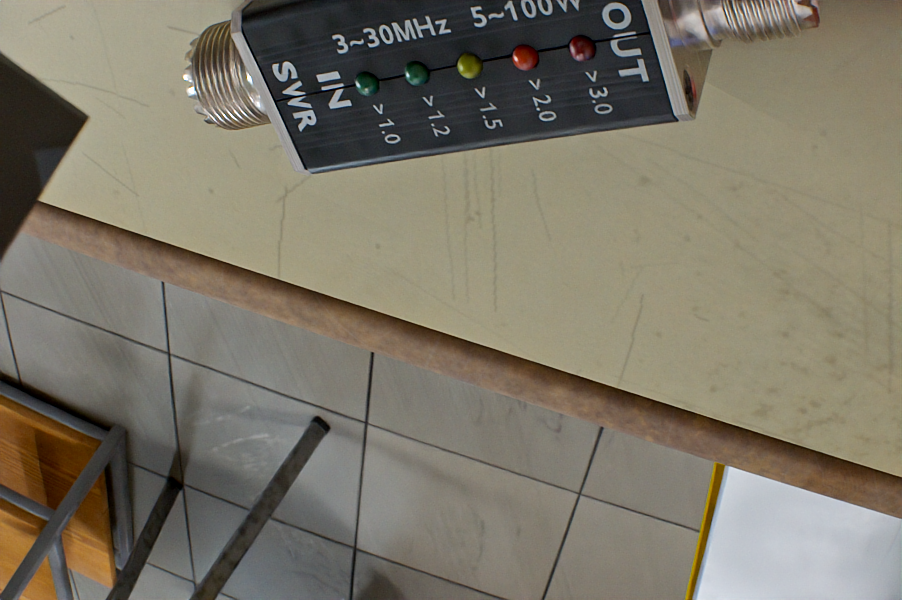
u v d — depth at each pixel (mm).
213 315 1618
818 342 168
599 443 1528
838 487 186
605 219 167
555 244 173
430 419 1608
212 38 149
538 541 1717
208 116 152
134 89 180
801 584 496
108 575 2154
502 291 183
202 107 151
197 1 165
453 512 1736
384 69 132
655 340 179
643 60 120
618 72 122
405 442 1661
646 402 189
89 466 1818
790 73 141
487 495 1681
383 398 1612
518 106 129
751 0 116
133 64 177
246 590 2122
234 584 2123
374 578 1936
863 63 137
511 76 127
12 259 1698
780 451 186
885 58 135
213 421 1788
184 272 205
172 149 186
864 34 134
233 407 1745
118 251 207
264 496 1596
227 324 1620
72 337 1774
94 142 191
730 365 177
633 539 1639
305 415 1697
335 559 1937
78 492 1777
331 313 199
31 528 1723
